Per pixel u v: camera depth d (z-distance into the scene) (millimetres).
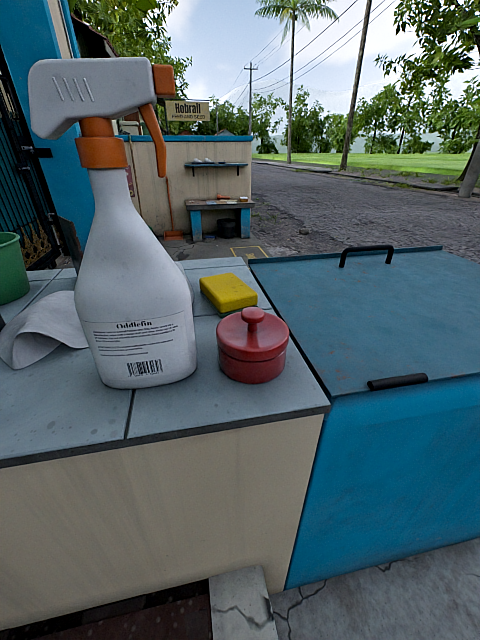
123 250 224
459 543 665
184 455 288
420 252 722
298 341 388
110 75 175
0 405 276
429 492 467
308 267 634
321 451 335
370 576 615
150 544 373
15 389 294
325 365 345
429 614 564
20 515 287
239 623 426
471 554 647
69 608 430
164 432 251
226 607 441
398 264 647
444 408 338
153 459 282
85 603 432
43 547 327
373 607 573
